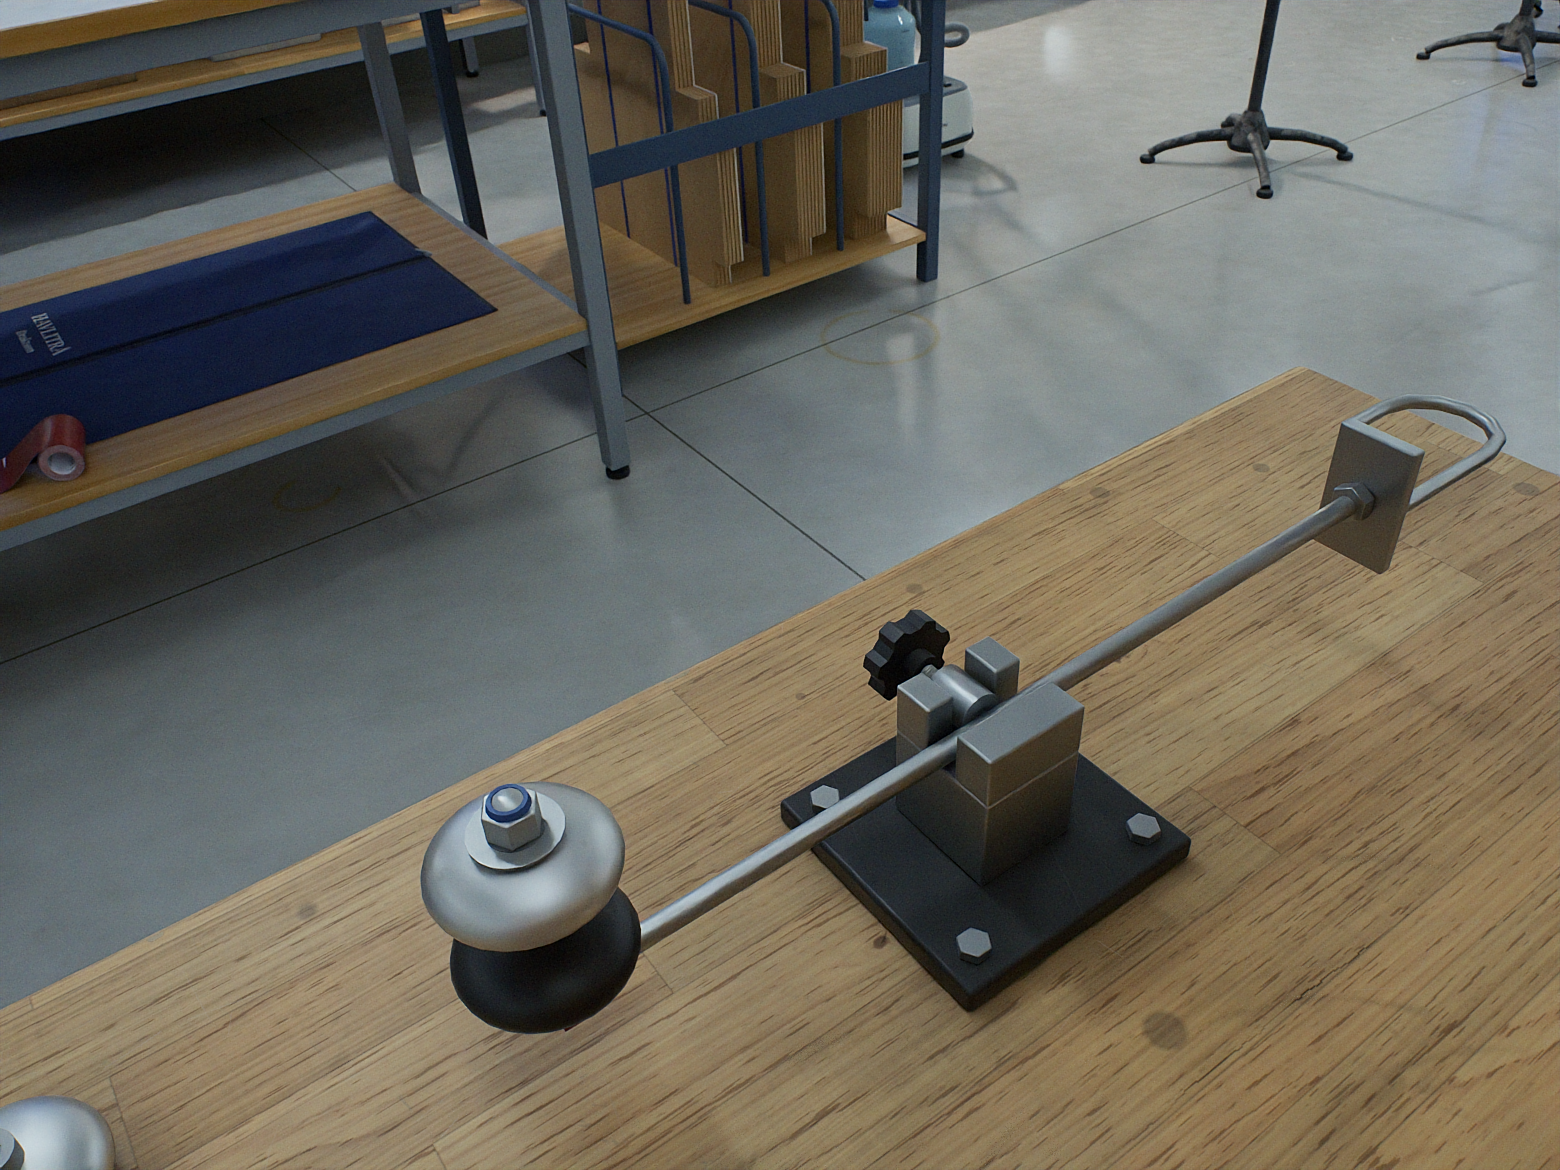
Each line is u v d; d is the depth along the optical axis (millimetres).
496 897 305
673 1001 396
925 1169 350
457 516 2213
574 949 332
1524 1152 346
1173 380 2463
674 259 2696
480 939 303
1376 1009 382
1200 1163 348
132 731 1822
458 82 4231
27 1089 382
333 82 4110
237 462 1853
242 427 1856
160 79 3296
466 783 473
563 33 1819
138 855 1638
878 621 535
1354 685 491
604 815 328
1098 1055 374
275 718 1829
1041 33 4355
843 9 2553
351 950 417
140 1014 401
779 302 2814
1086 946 404
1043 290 2799
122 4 1476
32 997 408
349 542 2167
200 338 2086
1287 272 2811
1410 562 549
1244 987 390
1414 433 629
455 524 2194
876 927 414
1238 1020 381
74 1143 344
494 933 302
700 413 2451
